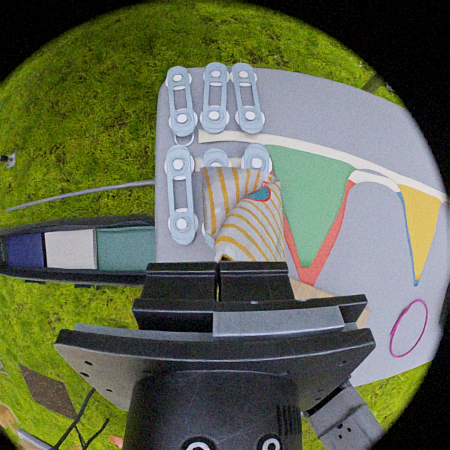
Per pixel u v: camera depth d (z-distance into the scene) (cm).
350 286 32.7
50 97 107.0
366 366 34.2
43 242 120.0
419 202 27.4
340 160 29.6
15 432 188.2
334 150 29.6
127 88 101.3
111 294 118.8
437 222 26.9
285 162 31.3
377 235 30.5
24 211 122.8
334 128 28.8
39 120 111.0
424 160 25.3
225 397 5.2
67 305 127.1
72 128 108.7
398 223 29.3
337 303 6.4
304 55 81.3
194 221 34.1
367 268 31.7
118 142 107.4
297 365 5.6
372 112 26.4
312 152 30.3
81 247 113.9
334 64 79.4
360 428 13.6
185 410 5.0
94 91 102.2
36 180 118.0
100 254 112.8
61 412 152.3
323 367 5.8
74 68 100.9
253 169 29.3
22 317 136.2
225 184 27.8
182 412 5.0
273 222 24.1
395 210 29.1
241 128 30.2
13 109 112.5
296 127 30.0
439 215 26.4
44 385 148.2
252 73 28.5
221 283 8.1
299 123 29.8
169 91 30.9
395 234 29.7
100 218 99.4
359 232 31.1
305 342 5.6
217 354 5.7
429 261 28.6
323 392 7.6
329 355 5.3
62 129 109.6
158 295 7.9
